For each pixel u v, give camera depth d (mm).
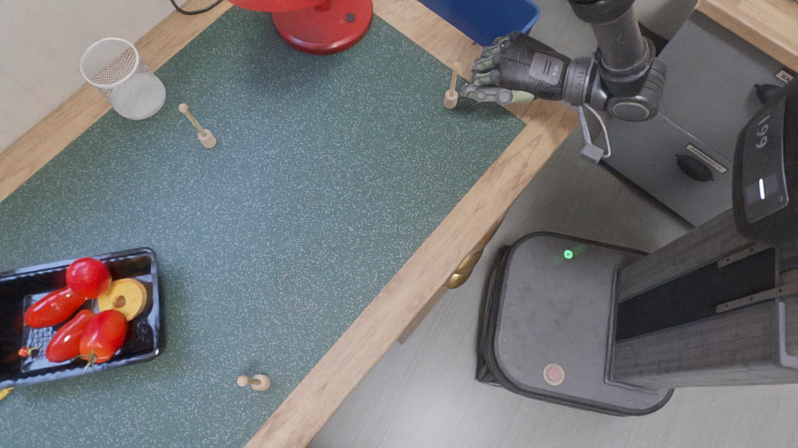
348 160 835
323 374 734
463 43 906
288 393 725
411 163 835
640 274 1165
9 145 841
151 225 796
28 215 798
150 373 730
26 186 812
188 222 799
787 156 449
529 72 704
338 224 801
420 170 831
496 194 821
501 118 862
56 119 849
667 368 958
